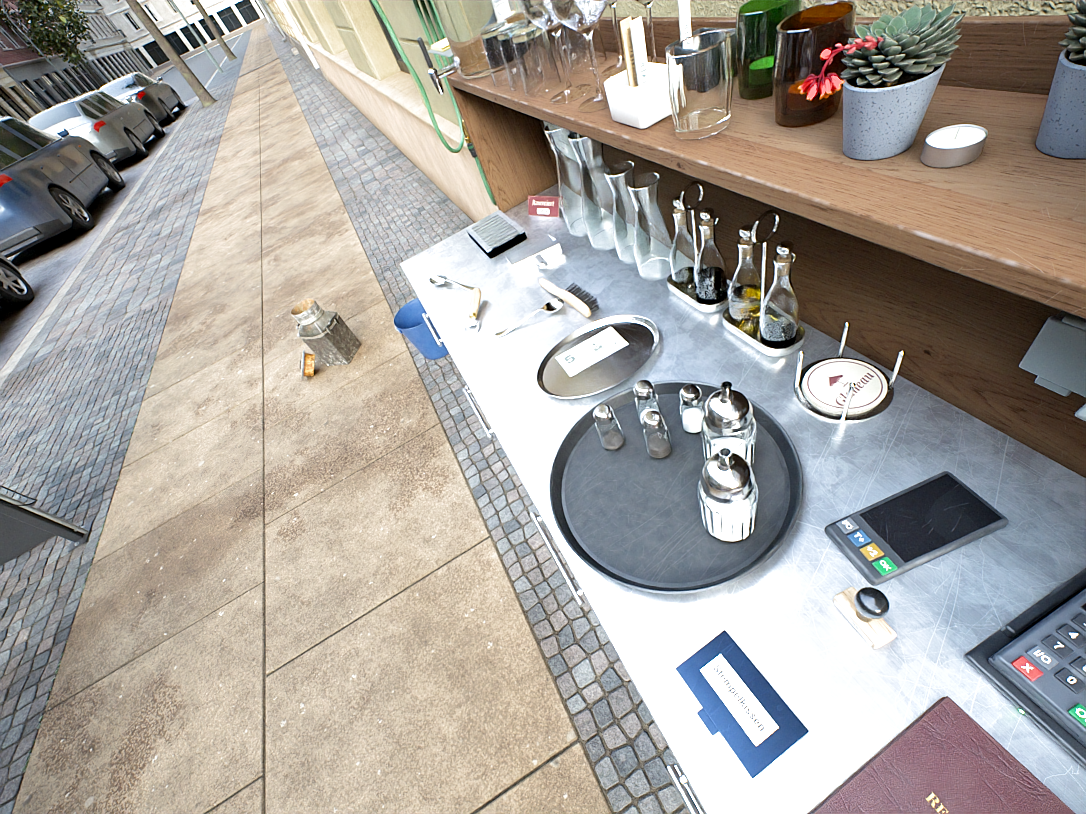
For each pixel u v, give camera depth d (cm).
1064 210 31.7
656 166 96.3
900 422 65.2
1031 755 42.2
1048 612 46.9
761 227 78.7
